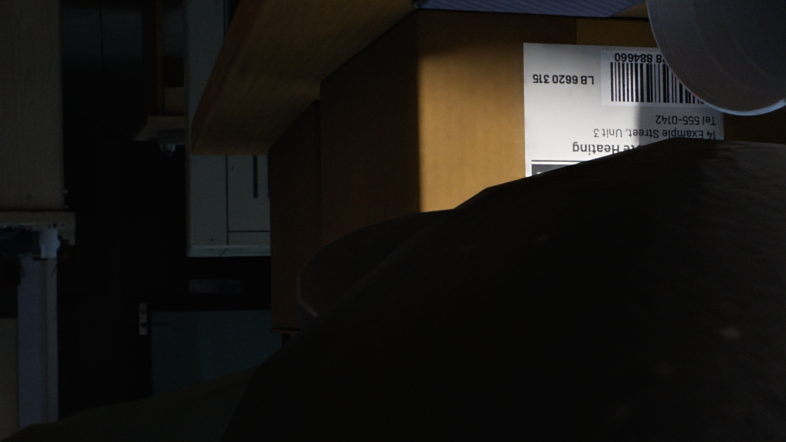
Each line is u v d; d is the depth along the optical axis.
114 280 9.154
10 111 3.767
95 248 8.243
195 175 2.303
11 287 5.837
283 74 0.957
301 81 0.988
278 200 1.316
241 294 9.345
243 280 9.354
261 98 1.064
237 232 2.317
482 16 0.760
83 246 8.226
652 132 0.787
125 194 9.171
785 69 0.533
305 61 0.908
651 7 0.523
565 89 0.772
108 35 5.729
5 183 3.760
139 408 0.076
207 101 1.185
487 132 0.760
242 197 2.320
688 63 0.522
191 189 2.302
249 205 2.322
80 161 8.233
